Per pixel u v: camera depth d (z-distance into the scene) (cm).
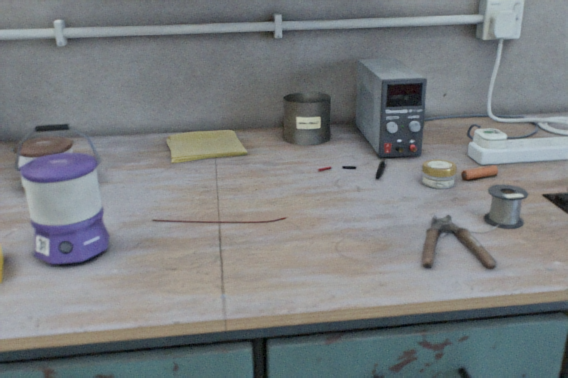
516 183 100.9
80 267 76.5
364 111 124.5
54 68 125.2
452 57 135.2
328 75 133.2
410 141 112.5
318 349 70.0
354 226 86.3
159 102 130.8
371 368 72.1
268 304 67.7
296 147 121.3
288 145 122.7
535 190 97.8
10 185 104.1
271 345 69.4
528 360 74.8
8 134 129.2
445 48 134.2
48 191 72.3
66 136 130.9
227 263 76.8
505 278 72.1
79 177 73.4
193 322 65.0
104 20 122.9
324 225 86.8
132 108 130.5
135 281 73.0
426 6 130.2
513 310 73.8
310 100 129.0
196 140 124.4
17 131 129.2
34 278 74.1
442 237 82.6
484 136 109.0
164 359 67.8
